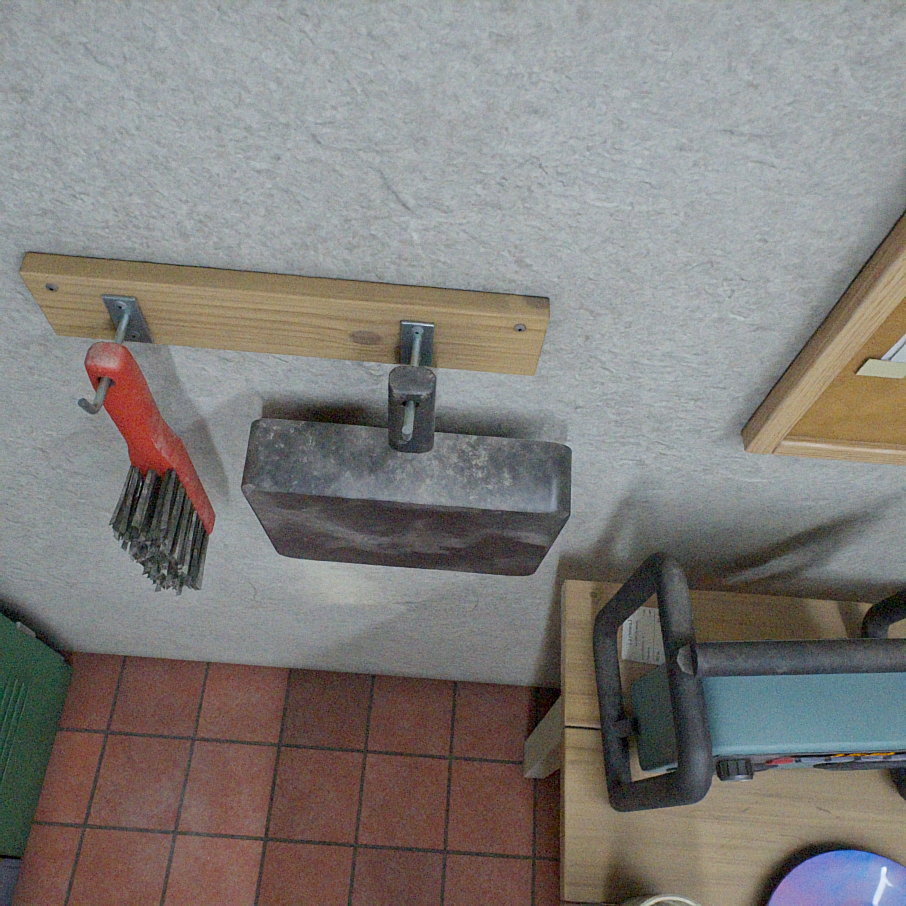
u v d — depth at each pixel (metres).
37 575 1.163
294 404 0.703
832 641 0.598
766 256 0.510
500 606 1.158
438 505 0.629
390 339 0.578
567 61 0.400
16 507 0.946
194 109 0.439
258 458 0.631
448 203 0.487
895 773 0.804
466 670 1.501
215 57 0.410
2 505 0.943
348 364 0.644
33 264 0.542
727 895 0.762
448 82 0.415
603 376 0.637
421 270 0.541
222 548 1.022
